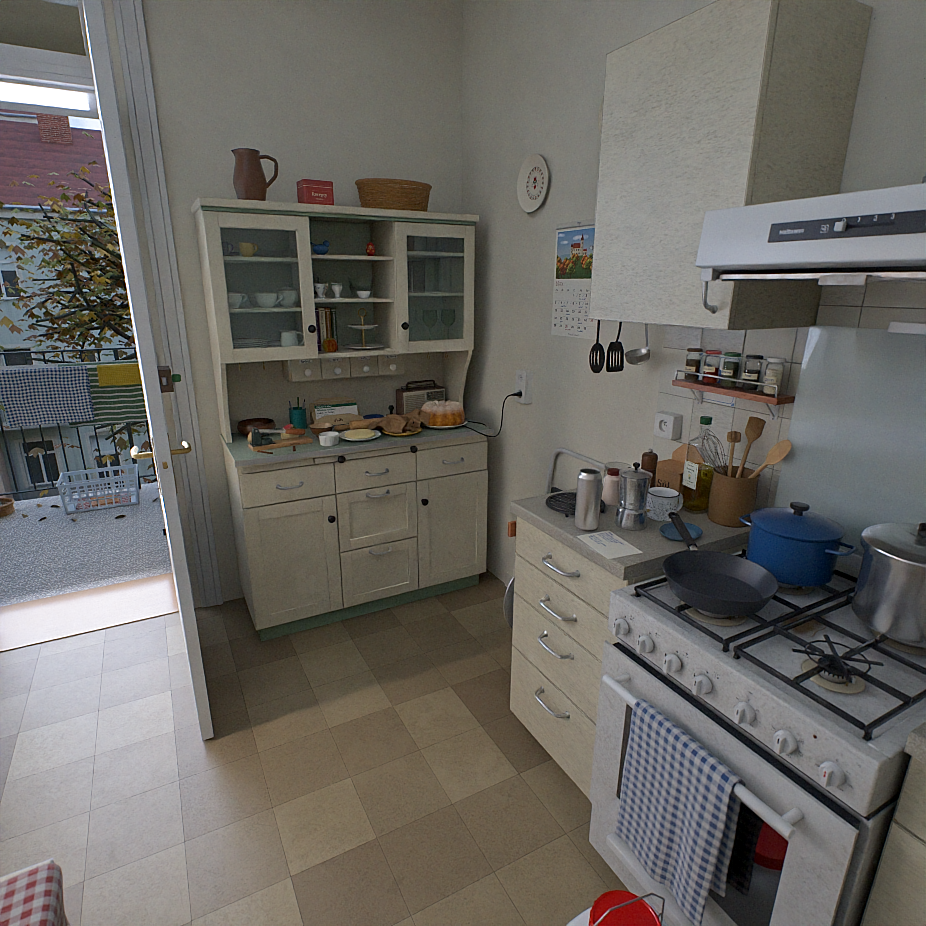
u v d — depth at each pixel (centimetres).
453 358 303.6
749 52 121.8
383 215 247.6
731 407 175.5
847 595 130.7
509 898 153.3
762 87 120.9
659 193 147.3
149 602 294.4
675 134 140.7
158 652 255.3
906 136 127.8
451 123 286.0
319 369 269.4
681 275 144.9
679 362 190.2
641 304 157.8
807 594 138.6
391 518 273.8
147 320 162.5
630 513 159.9
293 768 194.3
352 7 252.3
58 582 314.7
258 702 225.0
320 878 158.3
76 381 391.2
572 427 245.3
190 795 183.9
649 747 123.2
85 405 397.1
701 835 112.0
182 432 264.1
